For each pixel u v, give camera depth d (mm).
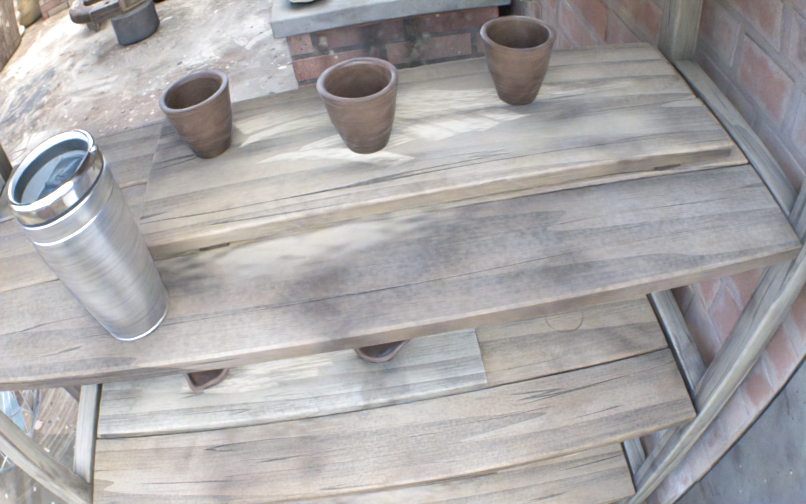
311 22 1483
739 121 582
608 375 795
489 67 545
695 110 547
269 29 3199
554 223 506
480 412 782
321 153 545
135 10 3217
